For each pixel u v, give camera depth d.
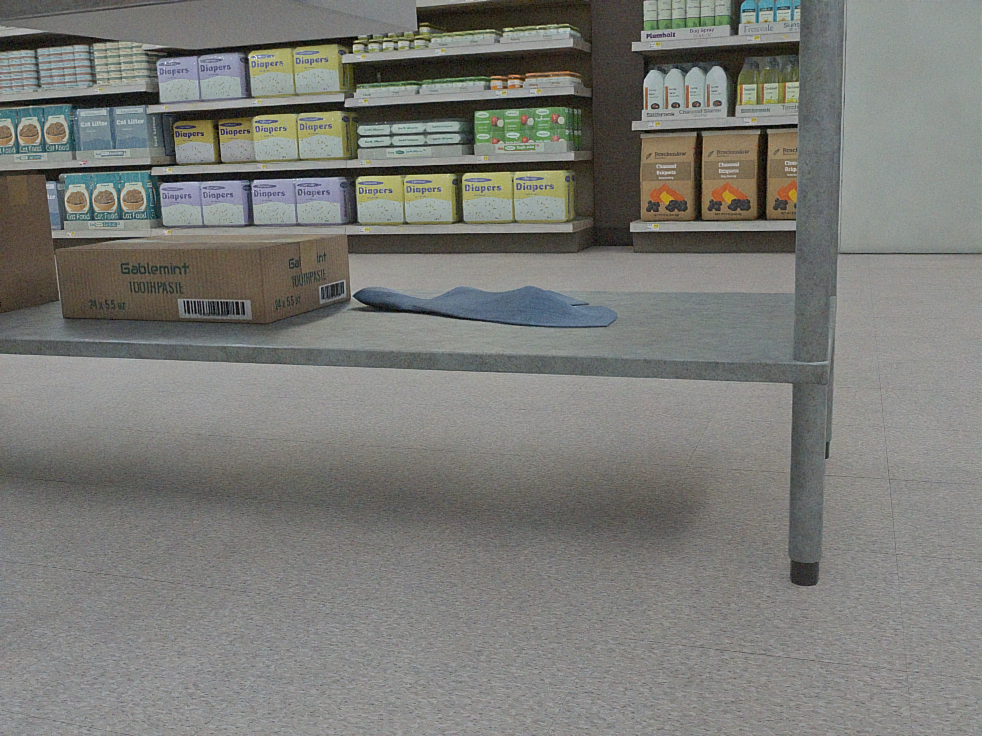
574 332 1.376
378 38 5.320
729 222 4.742
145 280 1.603
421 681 1.011
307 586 1.245
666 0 4.755
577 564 1.281
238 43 1.784
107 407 2.206
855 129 4.471
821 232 1.107
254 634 1.124
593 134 5.278
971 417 1.875
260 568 1.305
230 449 1.850
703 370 1.176
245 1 1.315
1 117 6.141
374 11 1.550
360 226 5.363
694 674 1.004
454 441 1.848
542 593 1.201
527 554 1.319
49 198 6.034
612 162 5.275
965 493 1.479
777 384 2.187
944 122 4.349
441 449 1.801
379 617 1.155
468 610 1.164
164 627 1.148
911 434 1.783
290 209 5.527
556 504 1.501
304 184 5.468
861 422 1.870
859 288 3.537
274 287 1.554
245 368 2.565
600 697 0.968
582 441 1.818
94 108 6.163
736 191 4.742
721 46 4.776
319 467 1.723
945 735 0.882
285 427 1.988
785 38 4.572
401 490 1.589
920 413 1.915
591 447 1.779
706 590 1.192
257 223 5.616
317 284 1.670
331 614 1.166
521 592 1.206
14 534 1.457
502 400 2.138
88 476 1.719
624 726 0.918
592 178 5.426
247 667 1.051
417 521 1.453
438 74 5.589
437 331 1.423
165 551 1.374
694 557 1.289
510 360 1.252
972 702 0.932
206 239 1.731
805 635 1.074
